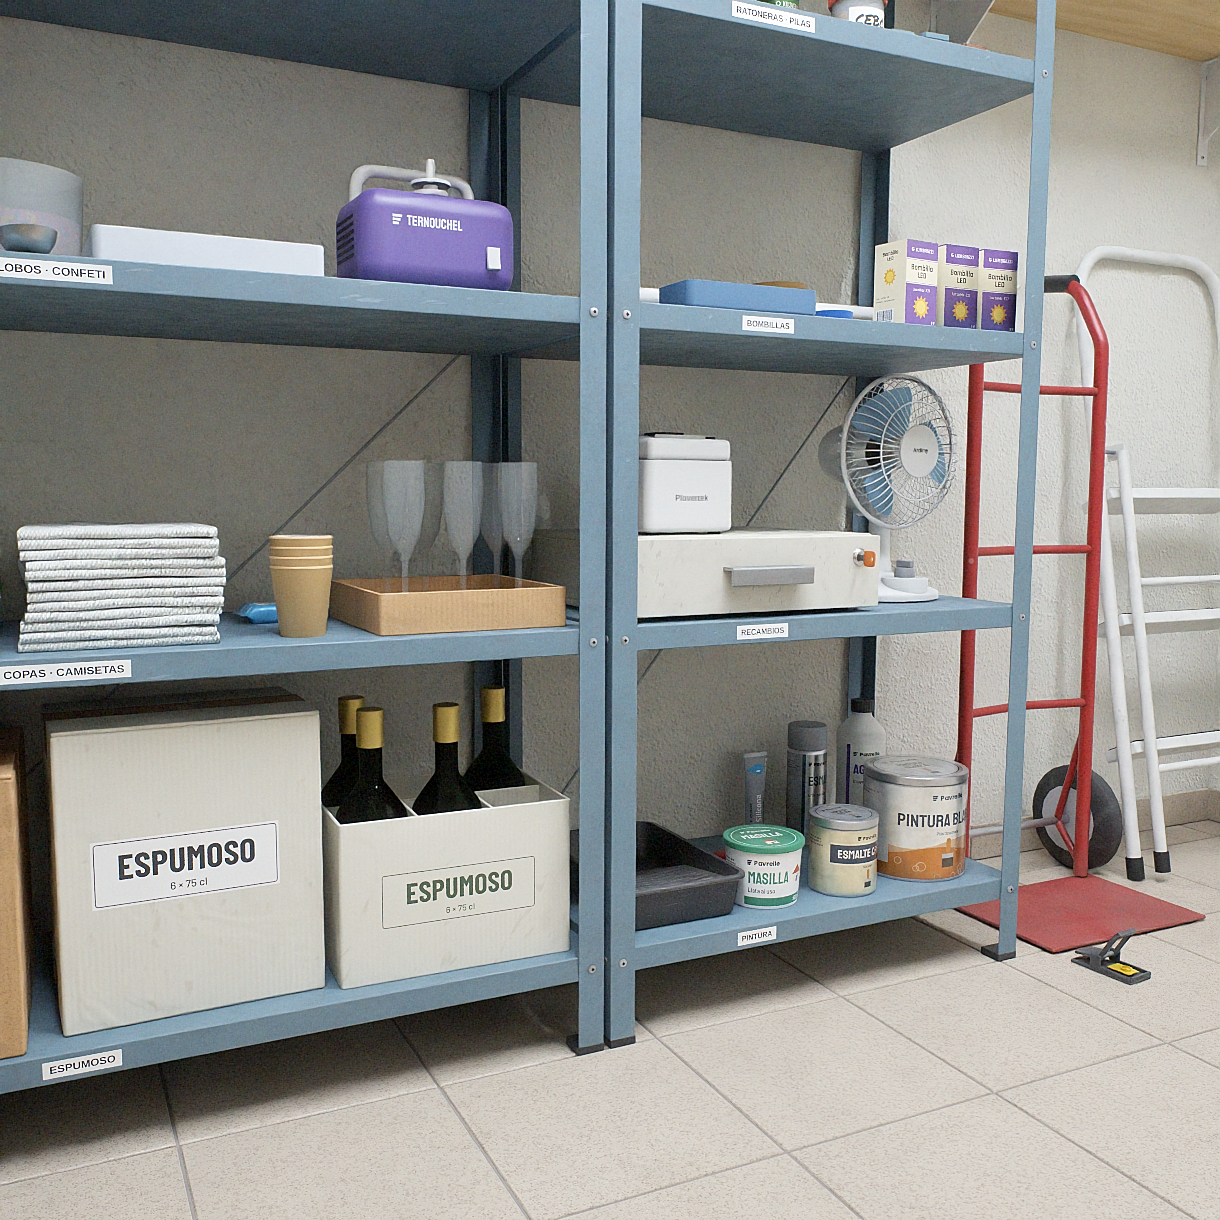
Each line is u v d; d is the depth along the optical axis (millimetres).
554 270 1822
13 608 1541
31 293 1206
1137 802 2495
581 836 1482
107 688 1601
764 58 1589
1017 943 1892
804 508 2067
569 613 1634
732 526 2006
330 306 1287
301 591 1349
